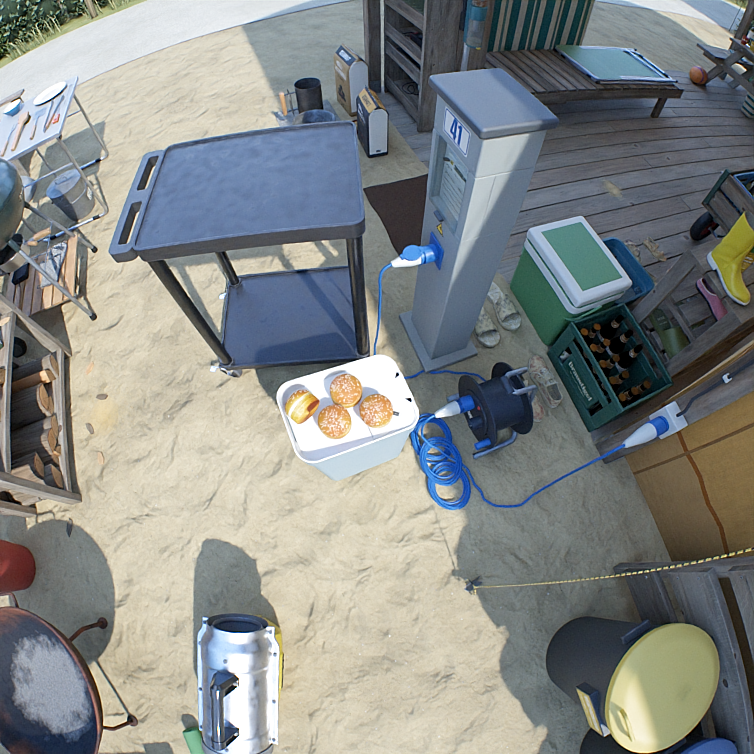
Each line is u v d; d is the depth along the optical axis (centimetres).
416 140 243.3
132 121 277.5
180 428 170.5
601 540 143.7
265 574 145.1
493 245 114.2
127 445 168.0
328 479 160.0
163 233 100.1
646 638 81.0
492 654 129.0
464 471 159.3
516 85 81.3
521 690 122.1
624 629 96.9
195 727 117.2
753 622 65.8
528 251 164.5
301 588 142.7
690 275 137.7
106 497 158.3
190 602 140.3
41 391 158.1
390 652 131.7
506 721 117.1
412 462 161.4
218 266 206.3
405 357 180.6
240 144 114.3
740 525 98.6
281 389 117.3
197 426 170.7
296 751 115.5
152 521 154.1
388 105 262.2
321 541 150.0
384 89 268.9
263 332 171.6
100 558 147.0
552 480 155.4
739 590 71.6
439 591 140.6
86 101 306.2
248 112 266.9
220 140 116.1
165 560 147.3
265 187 105.0
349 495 157.1
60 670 104.4
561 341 162.7
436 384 175.0
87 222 227.4
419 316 170.2
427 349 175.1
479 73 83.6
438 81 81.8
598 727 80.3
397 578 143.5
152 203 105.6
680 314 132.2
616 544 142.4
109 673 126.4
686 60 329.8
